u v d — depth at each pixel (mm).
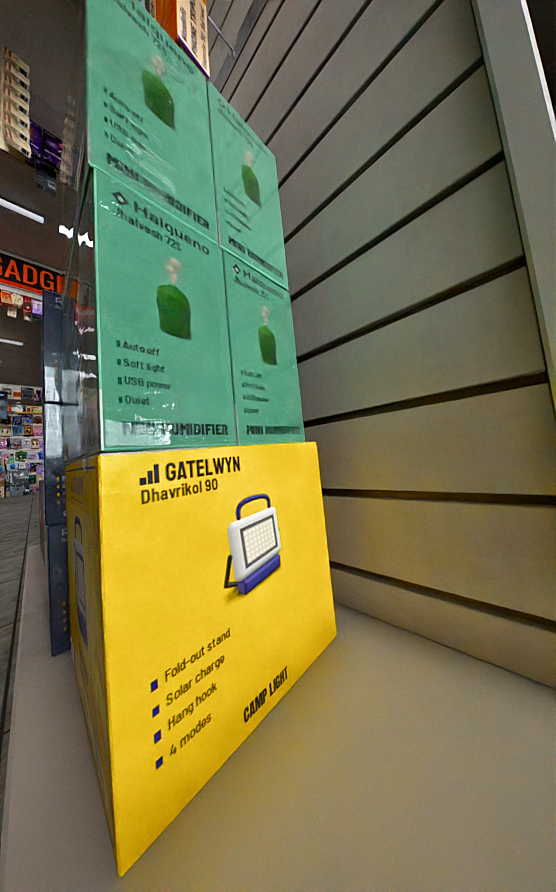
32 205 2260
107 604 129
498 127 208
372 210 287
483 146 215
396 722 177
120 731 125
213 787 150
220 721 164
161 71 204
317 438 346
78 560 204
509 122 199
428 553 249
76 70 200
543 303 188
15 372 4735
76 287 208
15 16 1298
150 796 131
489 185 213
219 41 517
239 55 466
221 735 163
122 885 115
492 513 214
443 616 240
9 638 460
